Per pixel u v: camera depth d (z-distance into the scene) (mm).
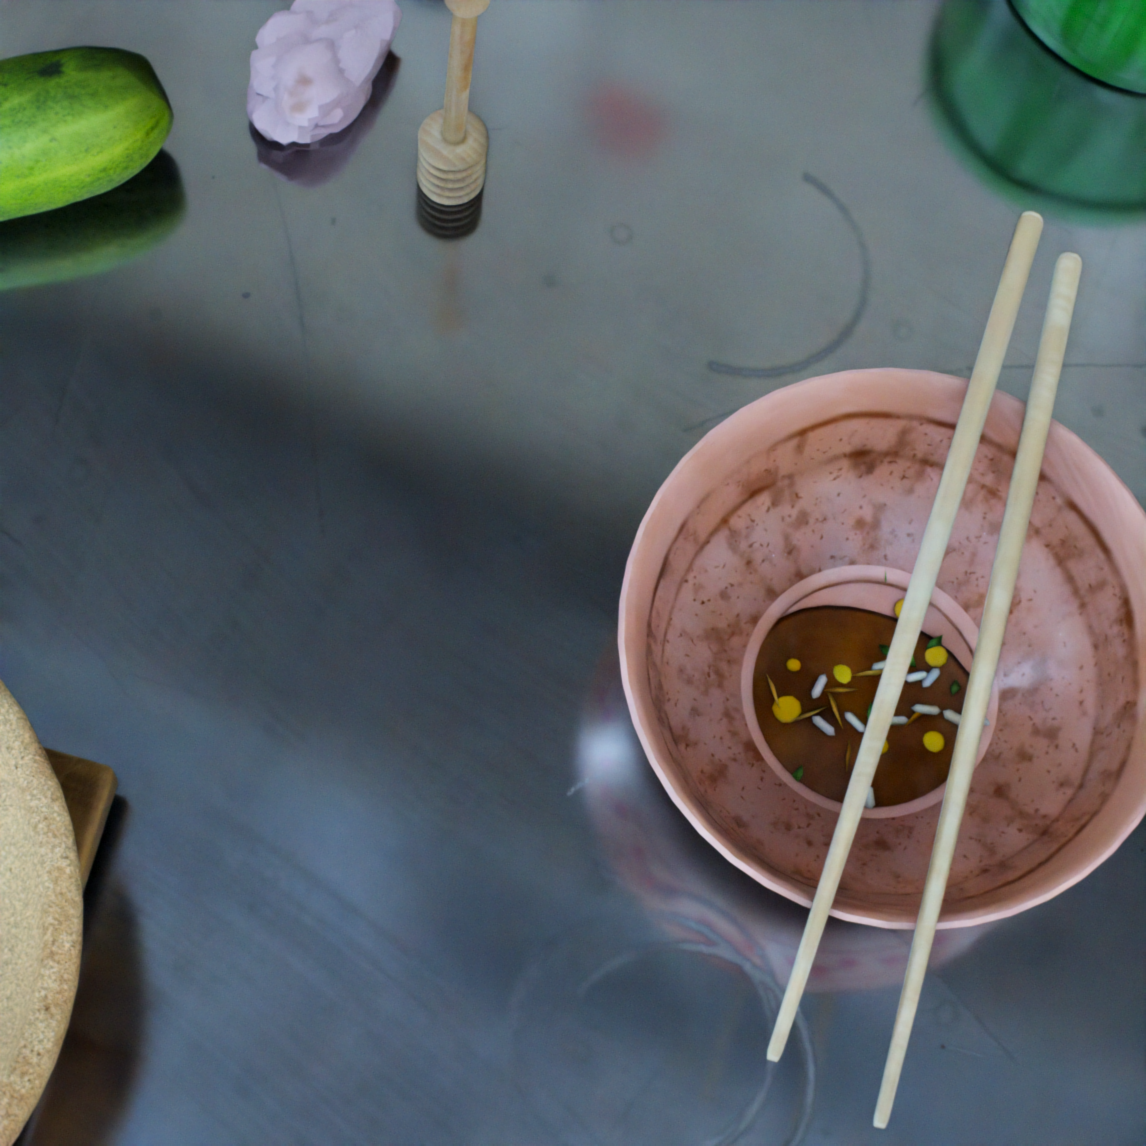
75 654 645
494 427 674
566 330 684
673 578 630
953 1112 627
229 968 623
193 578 654
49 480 659
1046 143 715
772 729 645
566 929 633
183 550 656
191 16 706
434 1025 623
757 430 620
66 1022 536
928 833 633
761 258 696
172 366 672
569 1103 620
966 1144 624
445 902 633
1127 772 606
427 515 665
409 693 649
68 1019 537
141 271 680
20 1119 527
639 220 696
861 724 646
